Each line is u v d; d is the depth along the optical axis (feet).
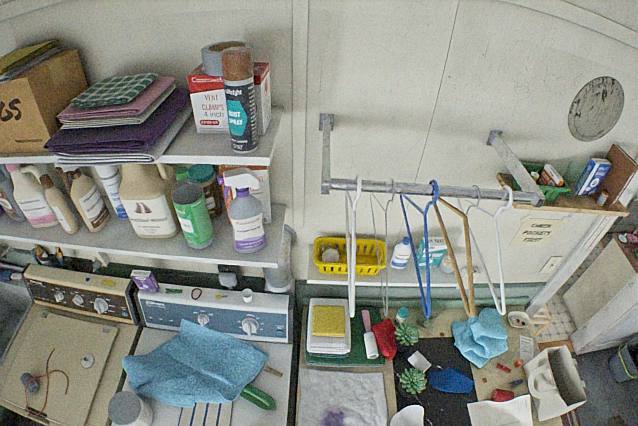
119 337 4.016
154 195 2.611
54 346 3.673
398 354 4.146
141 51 2.301
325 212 3.481
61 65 2.014
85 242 2.865
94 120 1.884
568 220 3.429
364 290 4.487
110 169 2.736
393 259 3.529
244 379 3.722
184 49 2.310
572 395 3.099
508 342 4.222
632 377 5.398
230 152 2.105
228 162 2.105
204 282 4.525
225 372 3.764
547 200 2.718
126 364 3.553
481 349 4.064
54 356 3.562
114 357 3.782
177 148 2.136
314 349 3.760
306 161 3.041
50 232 2.926
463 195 2.066
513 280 4.303
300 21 2.156
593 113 2.387
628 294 5.315
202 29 2.204
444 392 3.718
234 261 2.834
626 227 10.124
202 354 3.954
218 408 3.449
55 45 2.183
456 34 2.154
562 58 2.149
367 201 3.353
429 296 2.035
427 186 2.064
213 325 4.097
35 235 2.875
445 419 3.447
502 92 2.438
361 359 3.988
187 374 3.736
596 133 2.544
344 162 3.033
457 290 4.470
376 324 4.410
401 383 3.607
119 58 2.329
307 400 3.652
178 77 2.475
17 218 2.951
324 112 2.687
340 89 2.538
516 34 2.085
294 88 2.529
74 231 2.931
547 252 3.857
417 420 3.444
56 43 2.119
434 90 2.490
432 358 4.090
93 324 4.041
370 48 2.291
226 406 3.469
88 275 4.091
